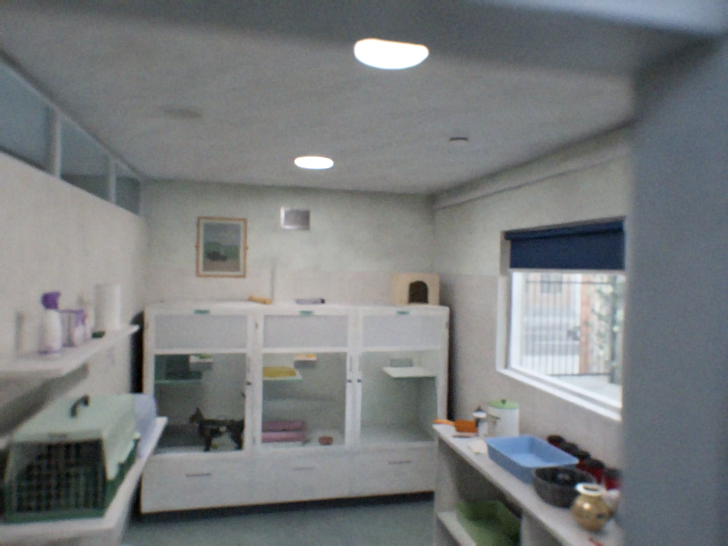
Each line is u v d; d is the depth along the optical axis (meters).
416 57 1.649
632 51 0.503
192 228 4.293
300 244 4.491
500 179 3.561
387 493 4.058
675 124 0.522
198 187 4.297
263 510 3.899
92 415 1.859
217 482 3.773
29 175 1.894
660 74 0.542
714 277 0.476
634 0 0.435
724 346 0.464
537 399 3.064
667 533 0.522
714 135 0.479
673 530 0.515
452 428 3.242
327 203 4.535
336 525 3.750
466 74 1.803
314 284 4.524
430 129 2.524
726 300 0.463
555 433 2.882
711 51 0.483
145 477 3.664
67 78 1.938
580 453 2.542
